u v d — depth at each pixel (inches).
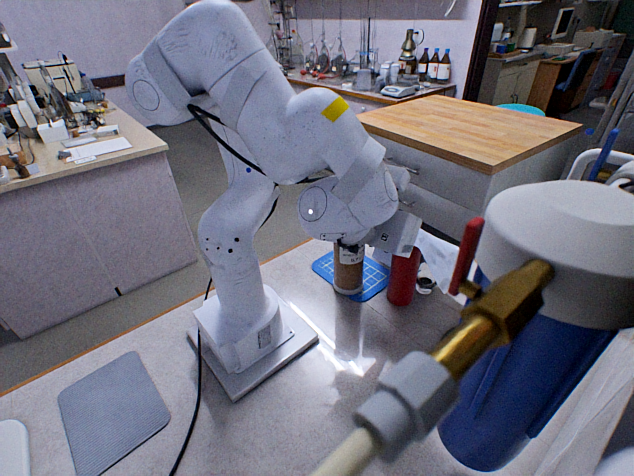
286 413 20.60
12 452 18.97
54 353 65.35
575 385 9.85
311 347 24.46
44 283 66.34
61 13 142.10
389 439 4.80
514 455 13.63
